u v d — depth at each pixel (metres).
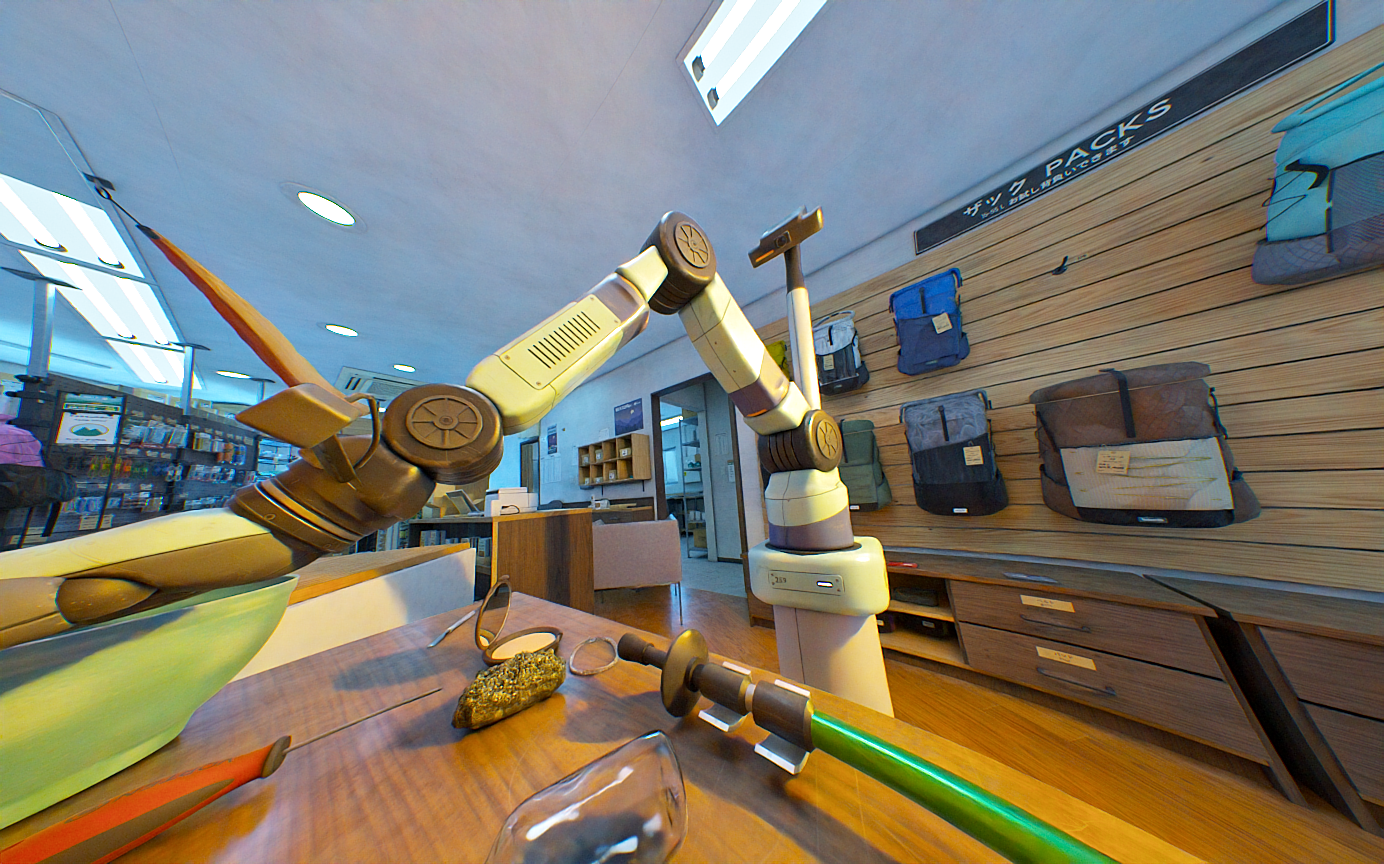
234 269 2.182
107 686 0.253
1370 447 1.276
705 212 1.798
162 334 2.944
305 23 1.201
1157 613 1.174
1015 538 1.636
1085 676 1.248
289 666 0.396
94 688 0.251
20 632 0.166
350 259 2.056
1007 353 1.689
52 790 0.260
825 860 0.148
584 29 1.161
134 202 1.828
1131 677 1.200
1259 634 1.105
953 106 1.481
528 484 5.103
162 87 1.400
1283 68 1.439
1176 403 1.246
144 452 2.726
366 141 1.466
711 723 0.200
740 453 2.652
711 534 4.079
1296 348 1.337
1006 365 1.688
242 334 2.350
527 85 1.279
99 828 0.204
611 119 1.373
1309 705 1.075
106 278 2.416
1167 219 1.491
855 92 1.374
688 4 1.128
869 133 1.516
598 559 2.140
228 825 0.210
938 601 1.594
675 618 2.277
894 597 1.714
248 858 0.189
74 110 1.512
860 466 1.824
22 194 1.961
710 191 1.684
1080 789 1.039
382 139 1.454
